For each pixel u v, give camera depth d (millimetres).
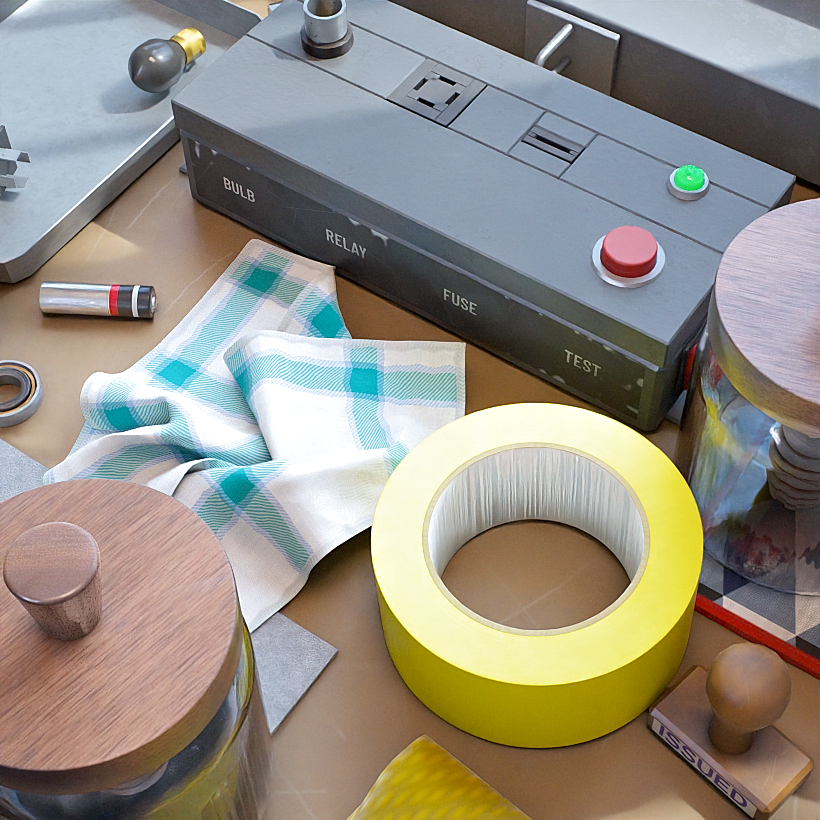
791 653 564
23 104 758
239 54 686
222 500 583
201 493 588
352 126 656
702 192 626
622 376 611
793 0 721
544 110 662
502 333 640
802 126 690
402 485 557
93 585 422
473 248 613
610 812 533
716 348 517
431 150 647
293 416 610
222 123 659
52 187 722
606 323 594
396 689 563
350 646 574
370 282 673
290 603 586
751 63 695
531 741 541
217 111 664
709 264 605
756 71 691
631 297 595
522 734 537
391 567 536
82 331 670
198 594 449
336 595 587
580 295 596
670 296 595
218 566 455
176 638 441
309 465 576
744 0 722
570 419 570
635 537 558
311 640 572
